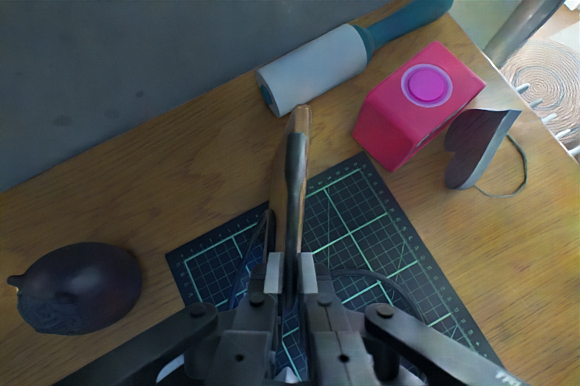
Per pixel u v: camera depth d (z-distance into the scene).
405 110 0.237
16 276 0.221
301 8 0.340
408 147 0.247
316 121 0.328
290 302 0.143
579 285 0.272
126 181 0.322
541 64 1.313
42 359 0.281
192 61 0.331
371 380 0.067
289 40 0.376
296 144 0.152
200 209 0.310
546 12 0.658
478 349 0.262
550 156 0.304
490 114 0.236
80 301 0.225
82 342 0.283
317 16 0.363
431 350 0.082
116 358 0.080
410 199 0.301
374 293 0.278
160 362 0.082
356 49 0.296
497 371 0.075
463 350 0.082
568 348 0.260
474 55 0.338
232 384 0.066
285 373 0.257
